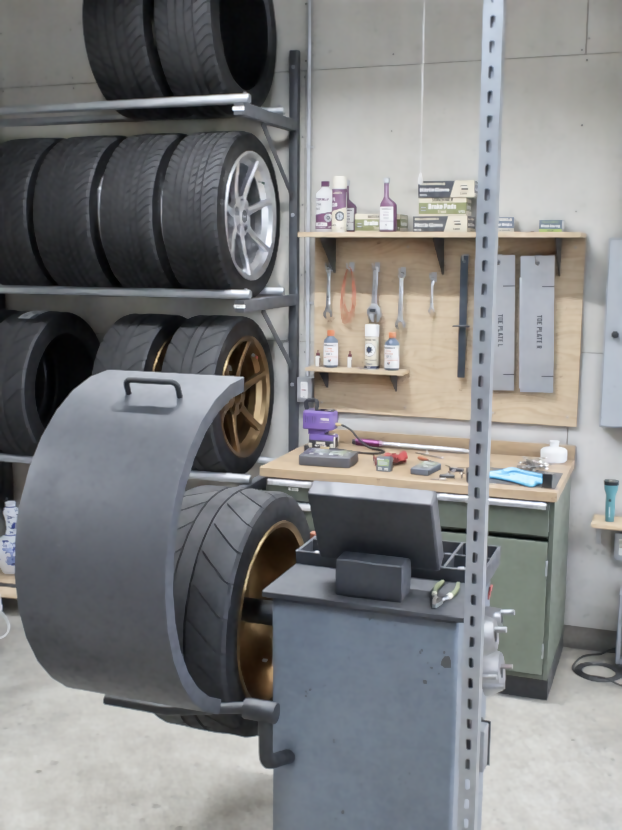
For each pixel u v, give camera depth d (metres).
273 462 4.243
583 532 4.404
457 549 2.890
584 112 4.146
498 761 3.490
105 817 3.133
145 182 4.087
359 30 4.414
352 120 4.486
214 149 4.055
